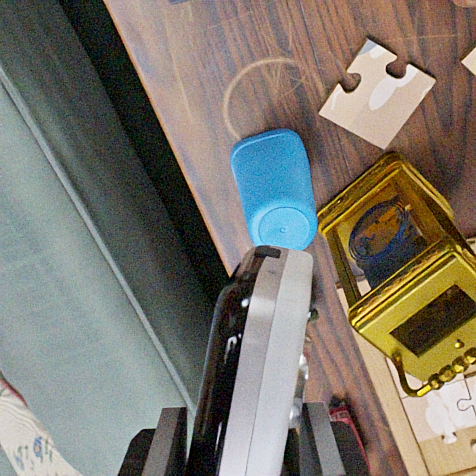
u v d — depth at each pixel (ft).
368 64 1.449
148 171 2.788
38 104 1.494
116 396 1.826
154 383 1.849
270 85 1.469
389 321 1.237
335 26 1.417
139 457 0.471
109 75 2.549
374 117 1.517
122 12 1.353
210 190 1.590
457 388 1.987
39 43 1.650
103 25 2.474
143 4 1.350
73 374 1.771
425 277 1.203
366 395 2.010
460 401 2.016
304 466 0.502
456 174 1.645
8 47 1.436
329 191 1.630
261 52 1.428
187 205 2.915
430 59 1.481
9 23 1.452
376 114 1.514
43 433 3.008
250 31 1.402
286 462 3.818
